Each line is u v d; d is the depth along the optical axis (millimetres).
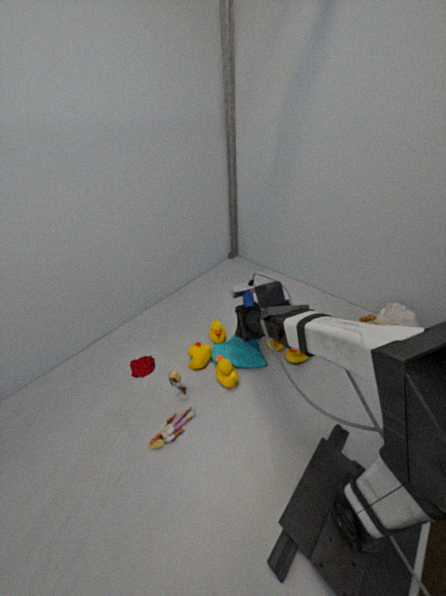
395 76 461
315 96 575
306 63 552
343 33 480
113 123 540
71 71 449
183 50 579
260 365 656
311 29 513
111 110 526
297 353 635
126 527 424
